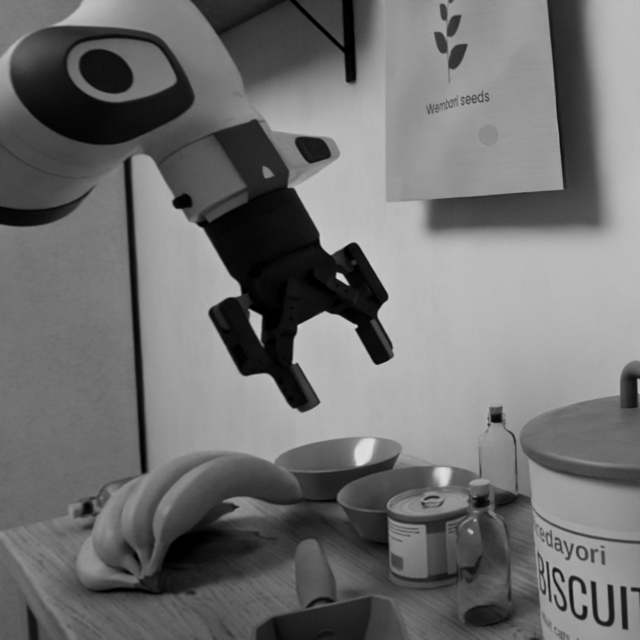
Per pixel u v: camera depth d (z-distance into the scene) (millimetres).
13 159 549
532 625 593
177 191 623
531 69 780
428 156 920
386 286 1105
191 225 1647
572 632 475
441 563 659
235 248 627
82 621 619
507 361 922
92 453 1861
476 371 966
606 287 802
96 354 1865
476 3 836
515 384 914
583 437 479
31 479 1781
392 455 905
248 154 624
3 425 1746
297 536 779
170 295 1765
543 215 864
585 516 460
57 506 1815
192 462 733
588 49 802
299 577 581
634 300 775
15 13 1754
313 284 668
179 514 667
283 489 783
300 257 668
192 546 762
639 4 751
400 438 1100
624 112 772
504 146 821
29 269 1775
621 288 787
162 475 702
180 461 726
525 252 889
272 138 650
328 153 697
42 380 1794
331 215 1209
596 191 805
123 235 1901
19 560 742
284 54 1296
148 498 679
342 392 1214
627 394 548
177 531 668
